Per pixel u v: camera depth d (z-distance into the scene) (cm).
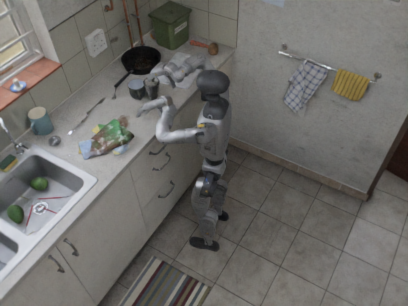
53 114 206.9
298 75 217.8
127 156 186.8
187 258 248.2
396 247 250.4
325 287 234.2
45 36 191.3
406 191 278.8
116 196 190.8
